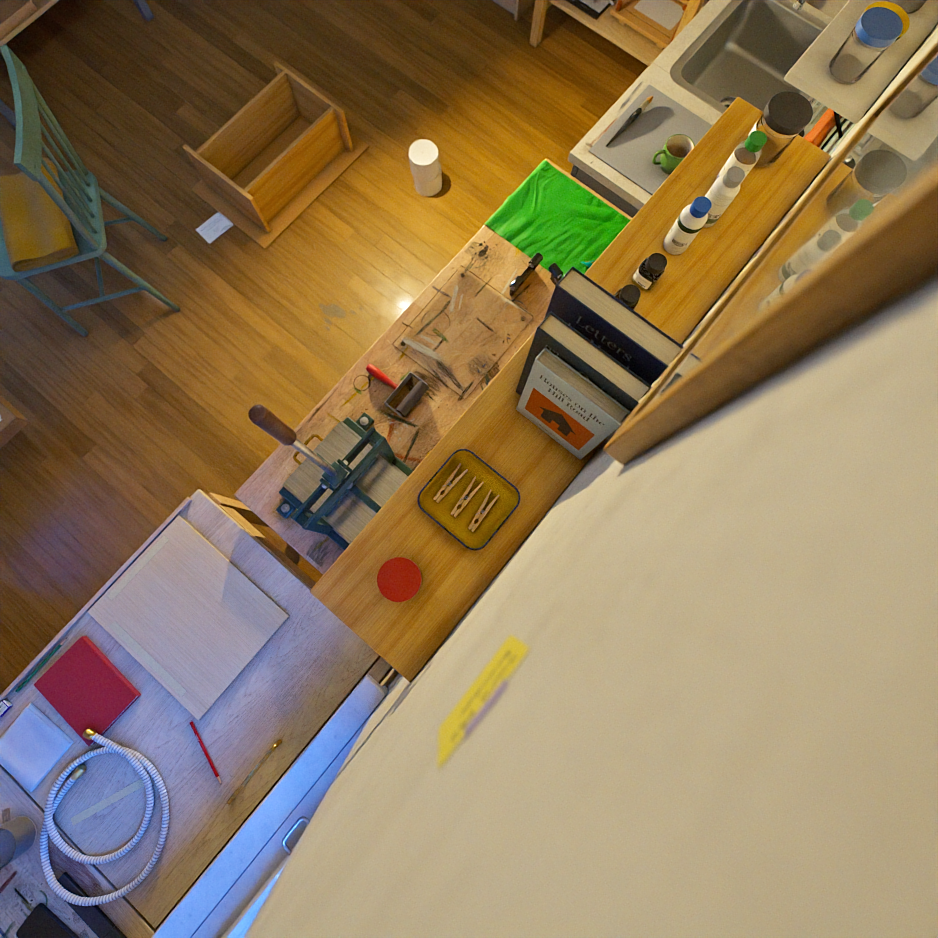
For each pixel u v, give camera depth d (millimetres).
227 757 1204
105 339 2271
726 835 77
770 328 212
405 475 1245
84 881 1154
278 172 2228
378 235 2373
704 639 123
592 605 225
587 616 219
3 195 1834
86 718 1203
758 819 74
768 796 75
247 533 1309
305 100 2353
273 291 2317
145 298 2310
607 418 622
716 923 68
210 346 2264
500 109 2509
